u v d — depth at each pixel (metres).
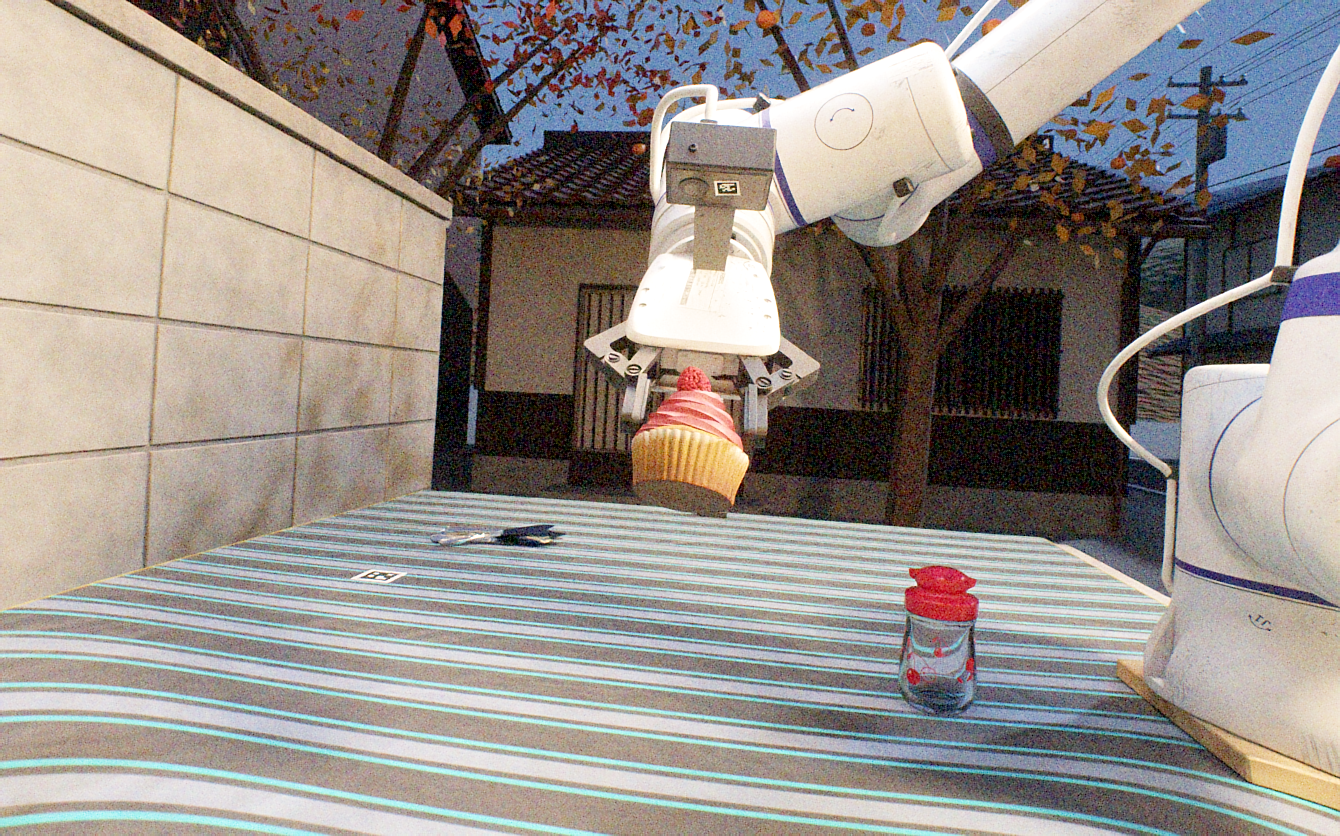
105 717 0.536
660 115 0.572
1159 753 0.564
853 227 0.701
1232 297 0.524
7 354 0.925
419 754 0.513
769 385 0.453
